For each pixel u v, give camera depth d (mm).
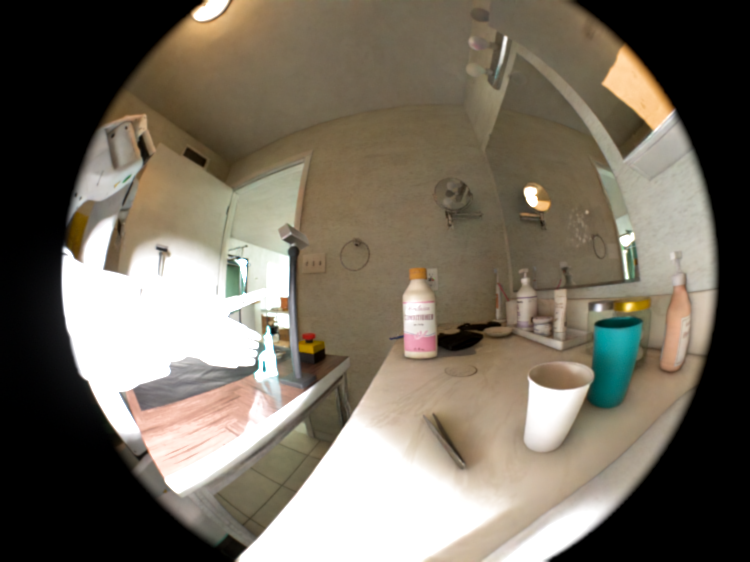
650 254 110
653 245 99
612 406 63
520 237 705
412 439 136
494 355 353
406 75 813
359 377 916
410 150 1036
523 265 699
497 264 879
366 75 804
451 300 896
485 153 926
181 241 806
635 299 115
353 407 897
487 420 147
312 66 653
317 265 1024
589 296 315
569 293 405
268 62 500
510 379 229
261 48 366
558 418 72
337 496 62
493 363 310
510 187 721
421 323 396
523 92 364
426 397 223
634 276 157
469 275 896
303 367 422
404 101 1058
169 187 608
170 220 680
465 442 120
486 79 564
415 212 979
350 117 1164
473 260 902
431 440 132
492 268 881
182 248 821
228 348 217
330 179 1096
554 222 454
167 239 672
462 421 156
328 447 820
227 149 1153
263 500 258
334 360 499
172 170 589
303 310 1012
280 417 209
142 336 64
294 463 606
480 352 390
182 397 133
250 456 129
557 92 218
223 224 1244
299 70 656
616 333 85
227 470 77
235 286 1826
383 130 1092
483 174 946
